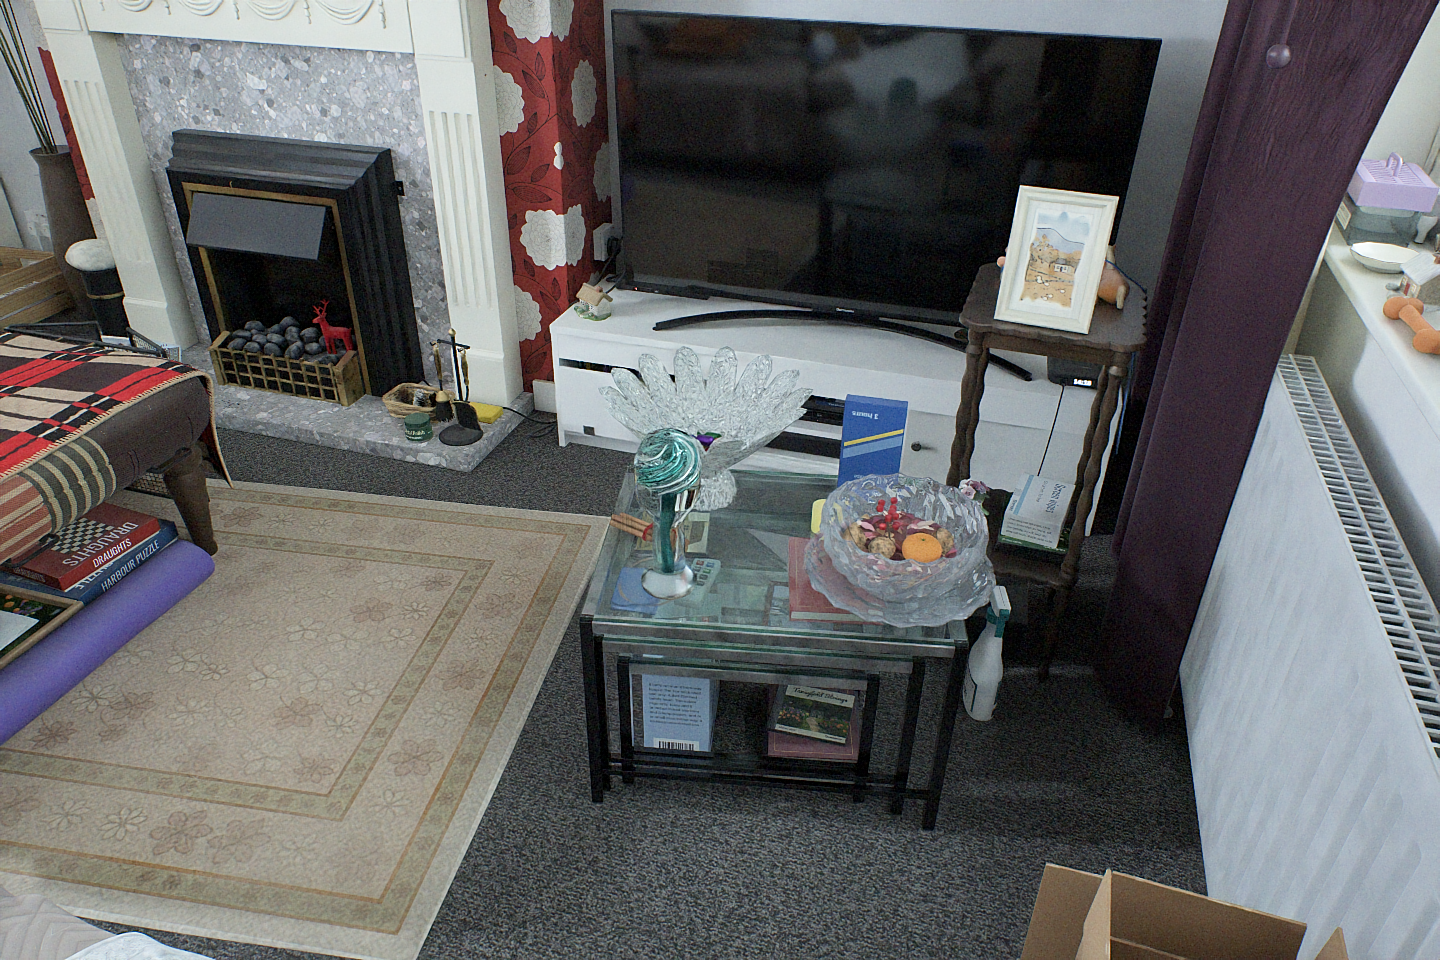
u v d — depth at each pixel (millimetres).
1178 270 2124
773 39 2233
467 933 1511
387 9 2390
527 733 1860
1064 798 1747
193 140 2763
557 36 2433
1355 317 1466
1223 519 1549
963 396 1754
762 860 1629
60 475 1782
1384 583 1093
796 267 2509
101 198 2945
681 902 1561
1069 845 1663
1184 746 1855
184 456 2019
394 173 2697
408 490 2571
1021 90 2140
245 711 1888
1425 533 1127
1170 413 1617
